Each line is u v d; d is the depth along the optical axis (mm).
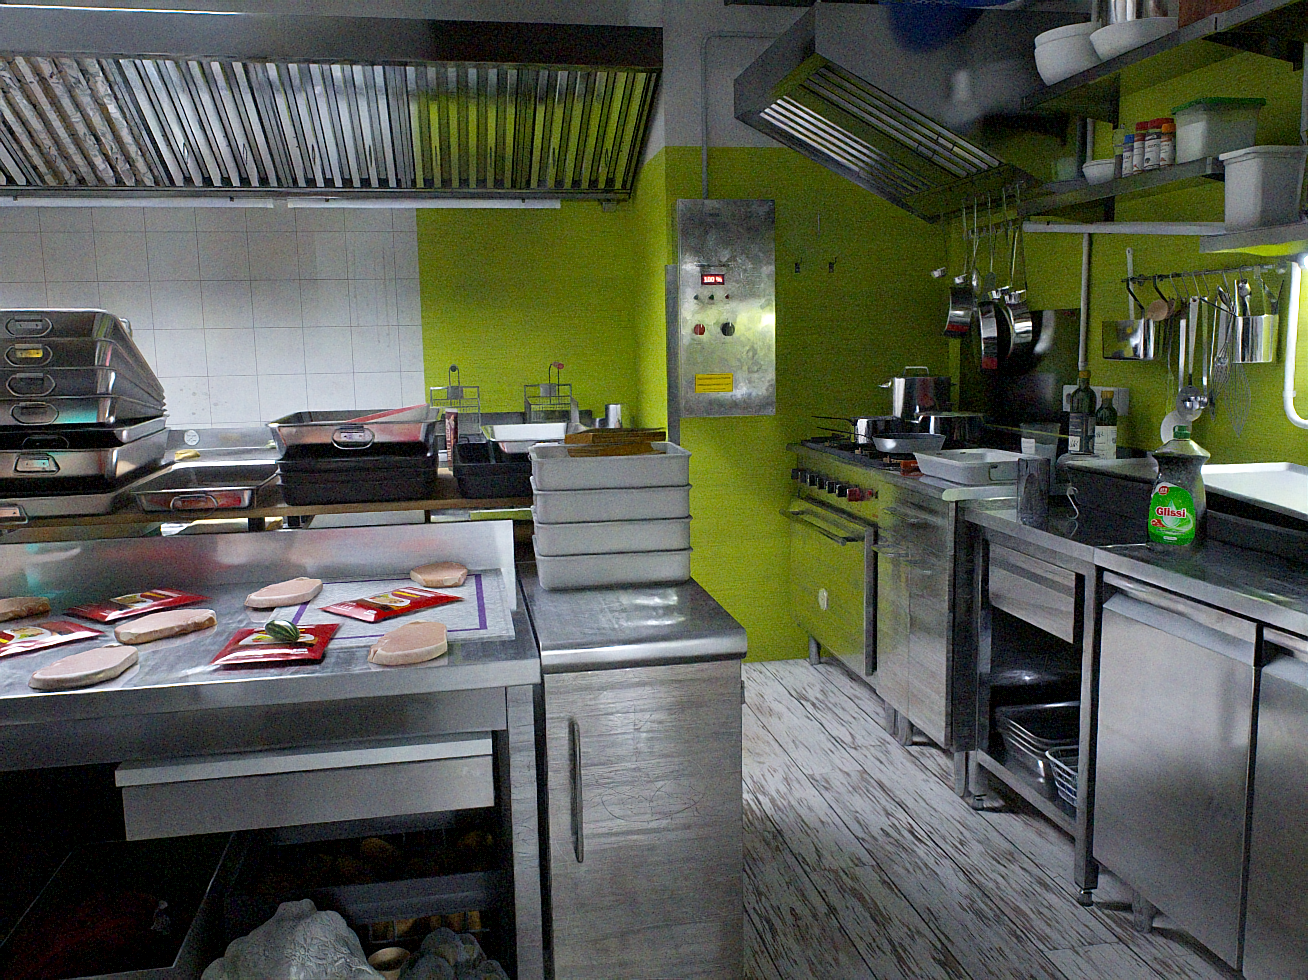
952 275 4331
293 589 1979
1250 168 2335
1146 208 3112
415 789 1593
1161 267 3058
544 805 1757
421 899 1908
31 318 2158
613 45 3855
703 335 4049
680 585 2037
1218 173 2547
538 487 1990
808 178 4185
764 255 4051
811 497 4150
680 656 1699
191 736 1528
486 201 4644
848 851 2776
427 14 4555
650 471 2006
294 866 2323
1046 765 2725
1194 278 2851
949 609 2968
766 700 3949
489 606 1898
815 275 4243
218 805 1543
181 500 2157
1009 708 2941
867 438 3793
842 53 3190
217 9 4404
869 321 4310
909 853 2759
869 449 3851
